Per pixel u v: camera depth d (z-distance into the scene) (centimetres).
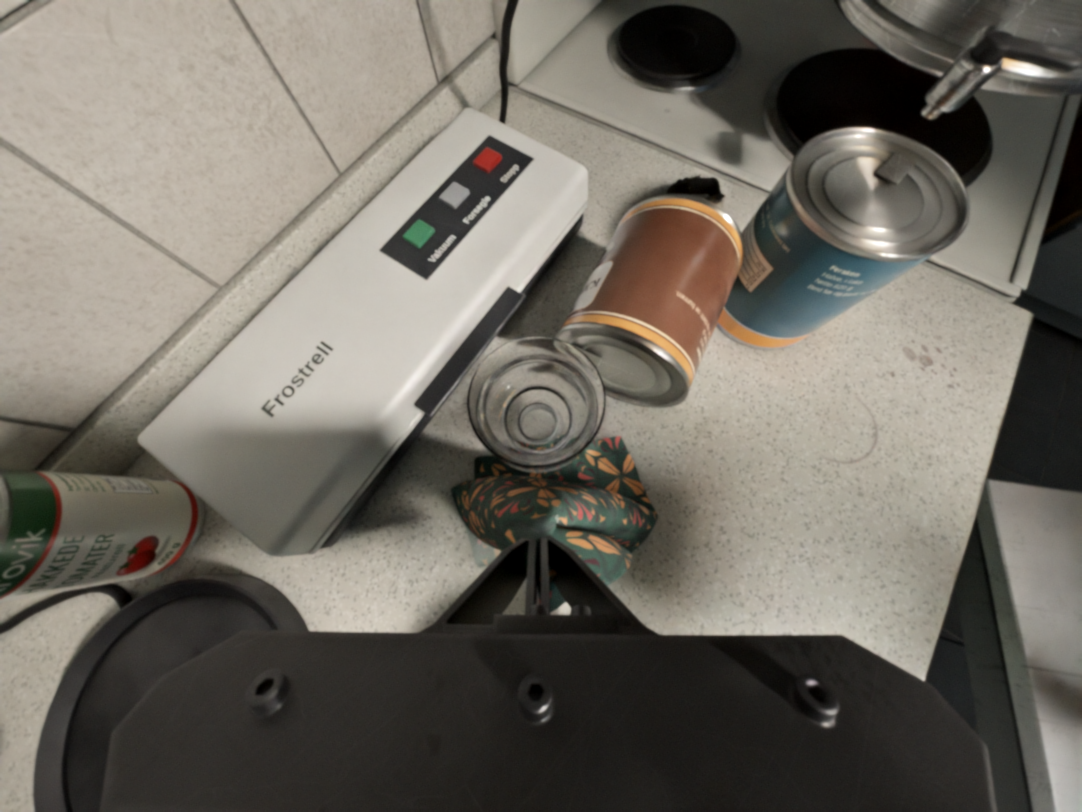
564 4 39.6
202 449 21.3
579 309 22.1
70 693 22.2
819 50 40.6
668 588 24.3
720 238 21.5
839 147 20.8
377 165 33.0
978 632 31.6
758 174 35.2
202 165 23.0
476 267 25.0
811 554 24.5
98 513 20.7
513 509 14.5
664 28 41.3
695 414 27.9
